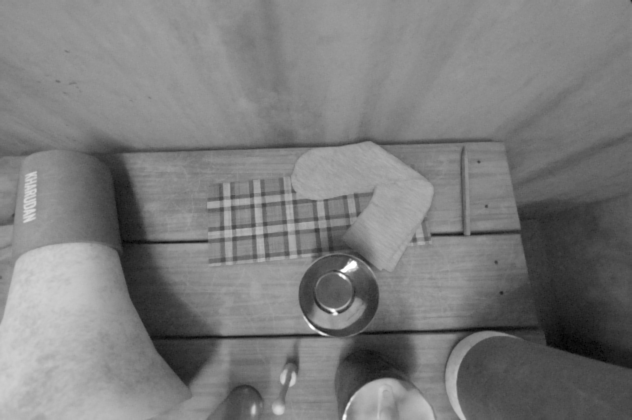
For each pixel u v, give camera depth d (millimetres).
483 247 384
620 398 170
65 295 261
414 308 367
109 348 249
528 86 332
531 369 240
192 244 389
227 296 373
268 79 308
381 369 276
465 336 360
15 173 416
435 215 396
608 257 861
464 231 385
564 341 1020
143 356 268
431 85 325
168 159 419
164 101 340
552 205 916
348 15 236
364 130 420
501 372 262
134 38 253
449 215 395
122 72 292
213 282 377
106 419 204
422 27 250
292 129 412
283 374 328
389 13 236
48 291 259
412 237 387
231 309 369
